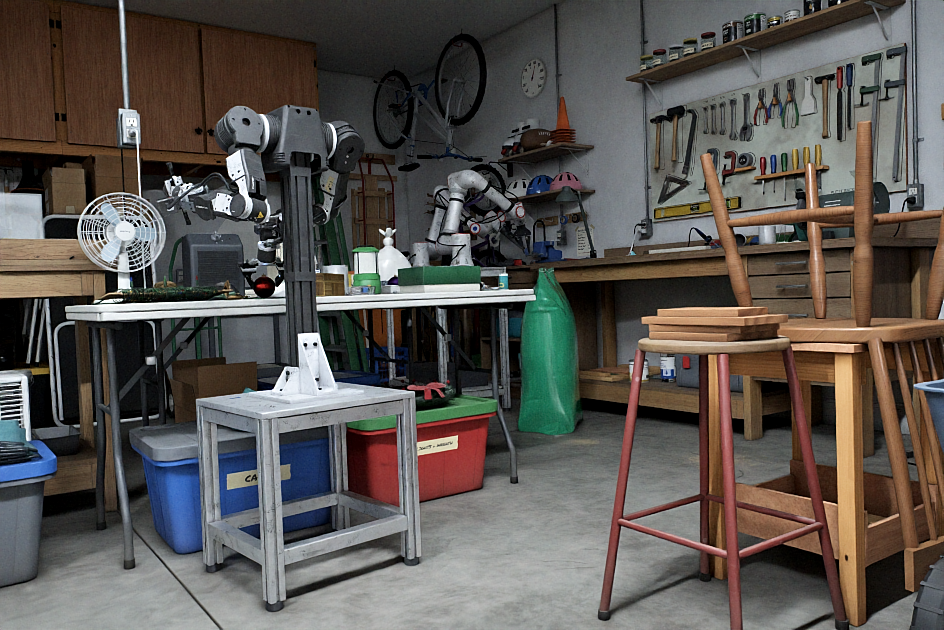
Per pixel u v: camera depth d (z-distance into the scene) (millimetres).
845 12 3569
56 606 1880
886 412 1540
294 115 1981
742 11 4169
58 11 4986
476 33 5928
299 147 1990
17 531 2024
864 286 1564
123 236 2473
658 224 4726
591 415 4381
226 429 2466
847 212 1561
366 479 2597
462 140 6430
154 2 5094
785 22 3728
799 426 1598
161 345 2398
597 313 5205
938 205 3404
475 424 2787
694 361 3886
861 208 1528
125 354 4775
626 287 4973
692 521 2361
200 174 6102
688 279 4557
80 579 2059
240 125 1897
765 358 1797
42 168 5489
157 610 1831
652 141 4709
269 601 1790
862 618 1618
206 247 2640
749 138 4133
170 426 2545
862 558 1617
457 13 5489
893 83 3497
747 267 3507
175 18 5392
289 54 5857
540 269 3901
